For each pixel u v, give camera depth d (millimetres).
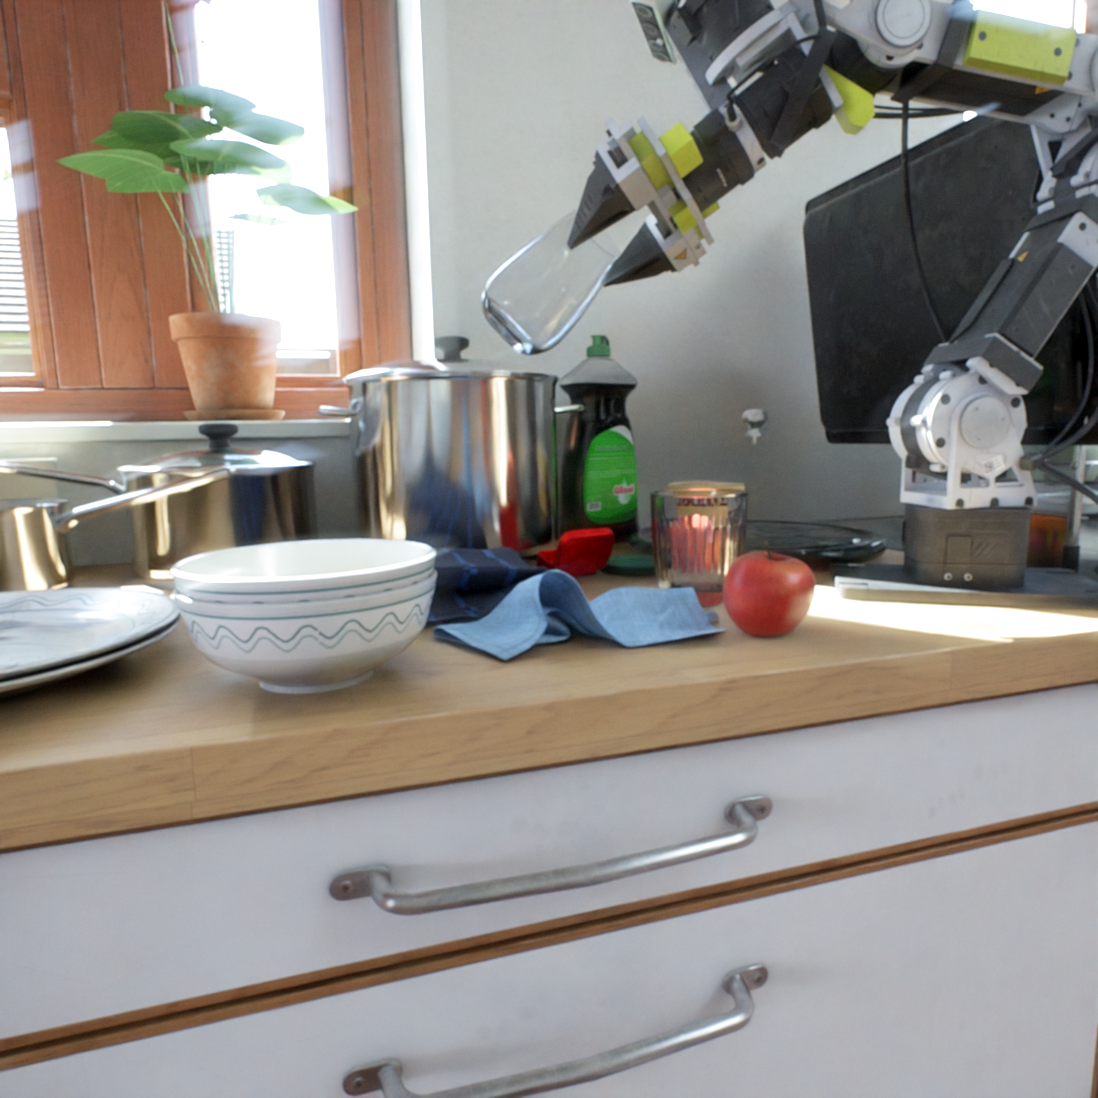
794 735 489
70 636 518
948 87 611
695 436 1139
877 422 1020
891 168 941
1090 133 625
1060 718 559
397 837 418
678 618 561
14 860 362
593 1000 471
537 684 440
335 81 1120
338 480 993
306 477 822
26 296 1044
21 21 978
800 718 466
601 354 962
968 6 561
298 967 411
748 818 462
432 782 419
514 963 451
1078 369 754
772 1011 515
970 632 532
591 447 954
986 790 547
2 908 363
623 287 1073
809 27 622
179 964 392
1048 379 766
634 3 595
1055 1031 606
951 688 499
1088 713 567
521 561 682
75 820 351
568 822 448
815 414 1196
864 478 1241
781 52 532
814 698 467
